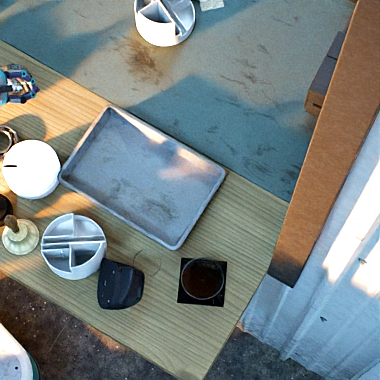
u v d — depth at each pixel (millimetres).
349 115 1296
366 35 1094
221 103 2393
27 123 2380
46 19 2458
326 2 2467
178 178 2335
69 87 2406
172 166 2344
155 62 2424
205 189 2327
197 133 2371
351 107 1272
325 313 2405
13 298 3224
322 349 2766
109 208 2273
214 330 2238
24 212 2318
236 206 2319
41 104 2394
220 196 2327
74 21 2456
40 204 2323
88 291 2264
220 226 2306
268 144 2362
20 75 2158
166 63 2423
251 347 3175
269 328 2923
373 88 1193
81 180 2335
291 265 2091
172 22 2325
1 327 2956
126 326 2241
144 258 2285
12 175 2285
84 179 2336
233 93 2400
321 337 2659
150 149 2356
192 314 2248
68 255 2273
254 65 2420
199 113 2386
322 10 2461
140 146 2358
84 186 2331
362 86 1204
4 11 2465
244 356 3167
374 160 1446
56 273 2264
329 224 1808
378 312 2140
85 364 3162
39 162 2294
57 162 2294
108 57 2428
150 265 2281
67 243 2238
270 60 2424
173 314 2248
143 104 2393
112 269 2209
